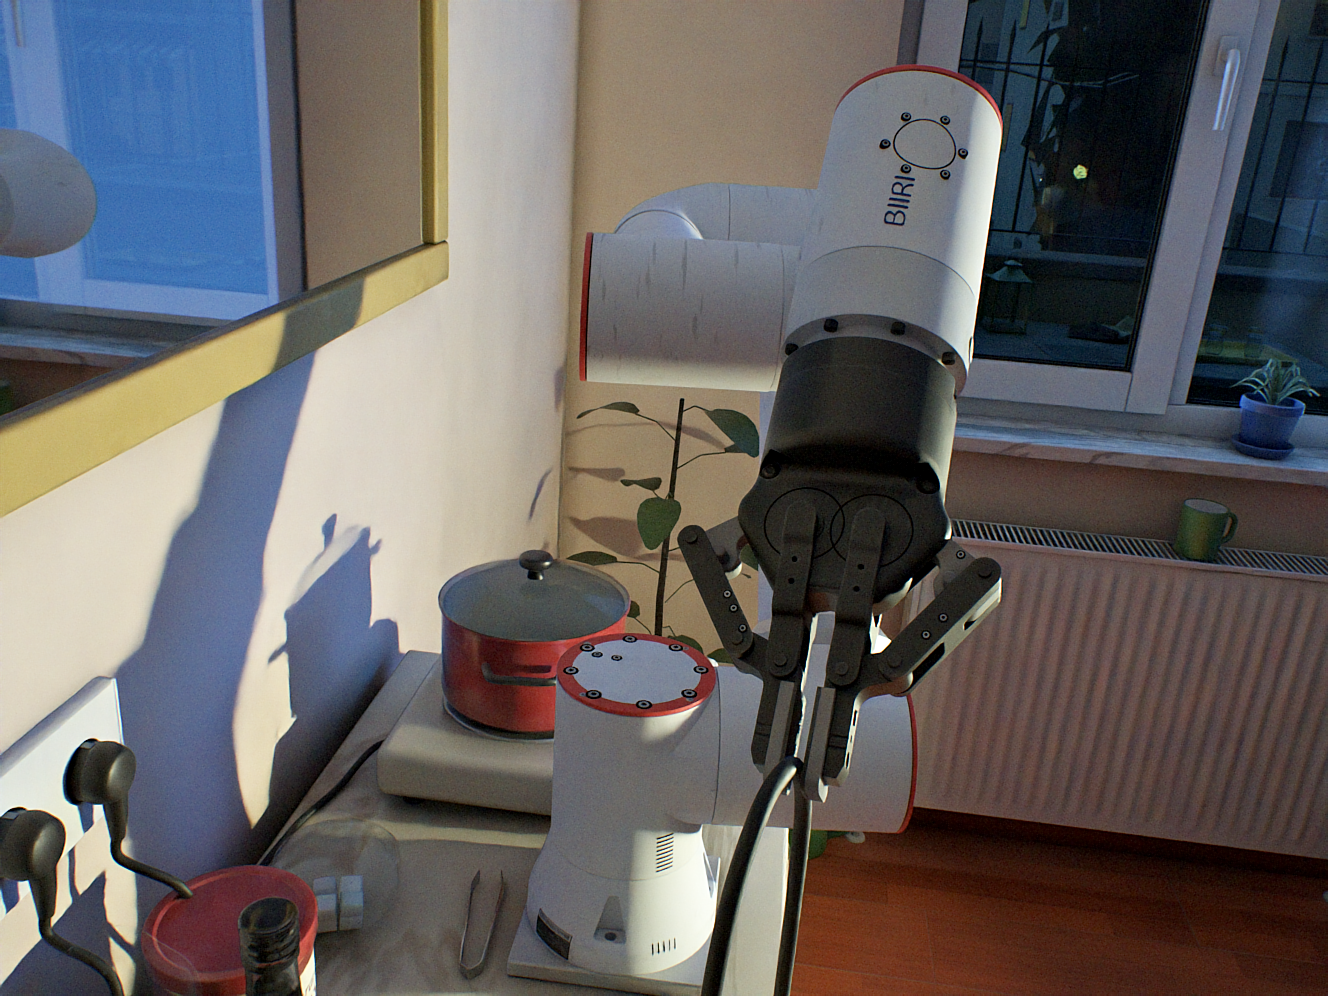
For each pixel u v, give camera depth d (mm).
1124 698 2147
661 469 2242
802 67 1957
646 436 2223
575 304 2151
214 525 849
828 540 436
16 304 580
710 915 862
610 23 1972
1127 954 2104
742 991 836
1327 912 2251
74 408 620
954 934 2125
